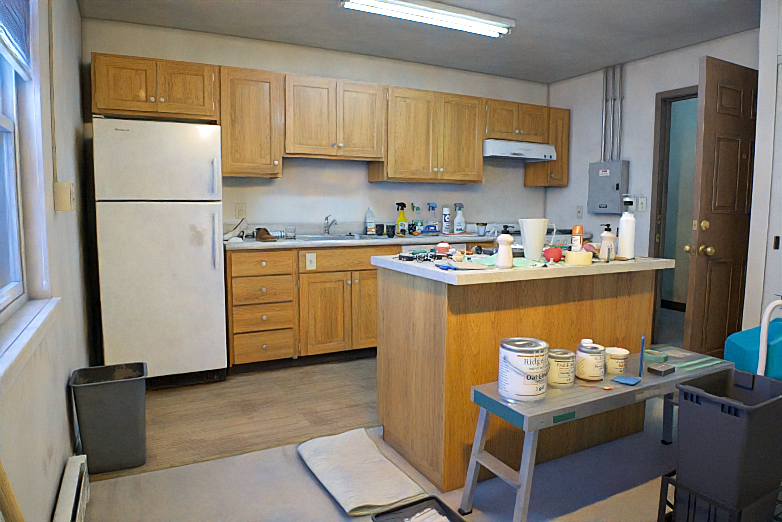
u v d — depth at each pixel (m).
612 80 4.444
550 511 1.914
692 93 3.835
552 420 1.653
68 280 2.348
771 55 2.749
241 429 2.624
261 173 3.663
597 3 3.082
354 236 4.204
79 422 2.087
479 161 4.496
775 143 2.772
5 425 1.120
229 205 3.877
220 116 3.495
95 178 2.809
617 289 2.403
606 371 2.037
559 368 1.838
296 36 3.782
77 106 3.009
